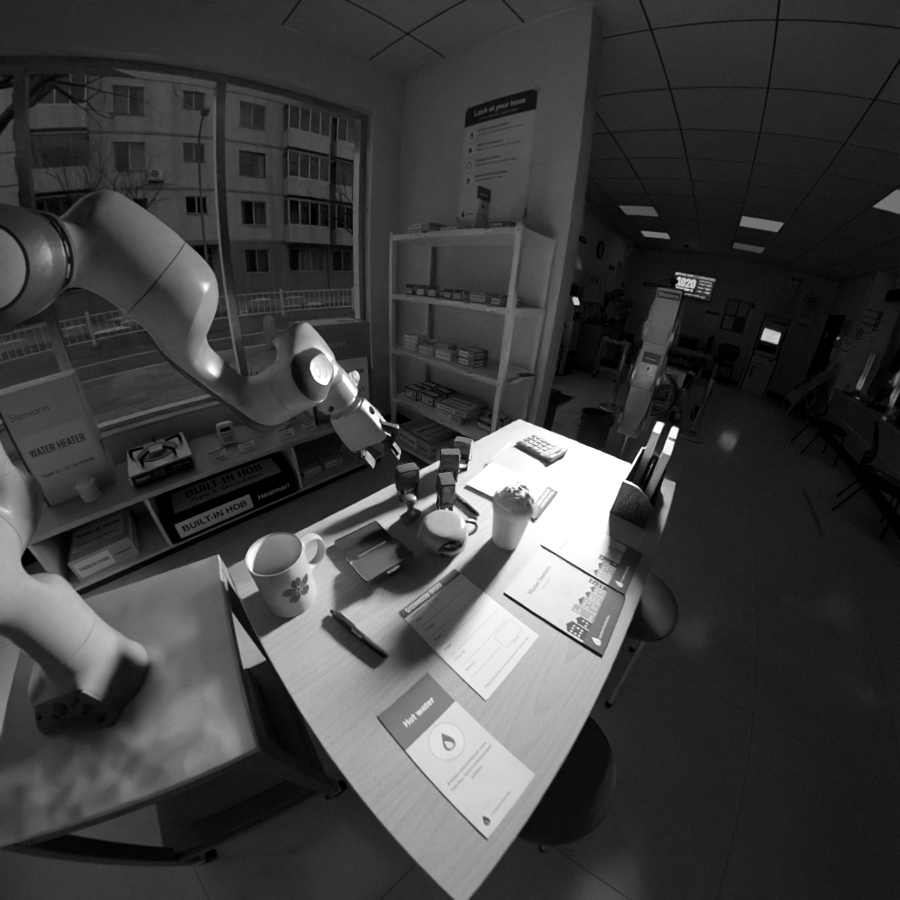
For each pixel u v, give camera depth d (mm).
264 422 485
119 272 213
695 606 1282
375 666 423
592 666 437
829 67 619
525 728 355
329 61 1245
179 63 801
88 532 1061
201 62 845
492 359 1946
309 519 1676
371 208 1912
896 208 1286
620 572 613
